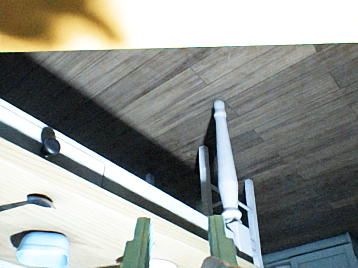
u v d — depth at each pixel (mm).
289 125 1626
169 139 1691
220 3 392
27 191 567
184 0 388
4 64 1310
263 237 2677
